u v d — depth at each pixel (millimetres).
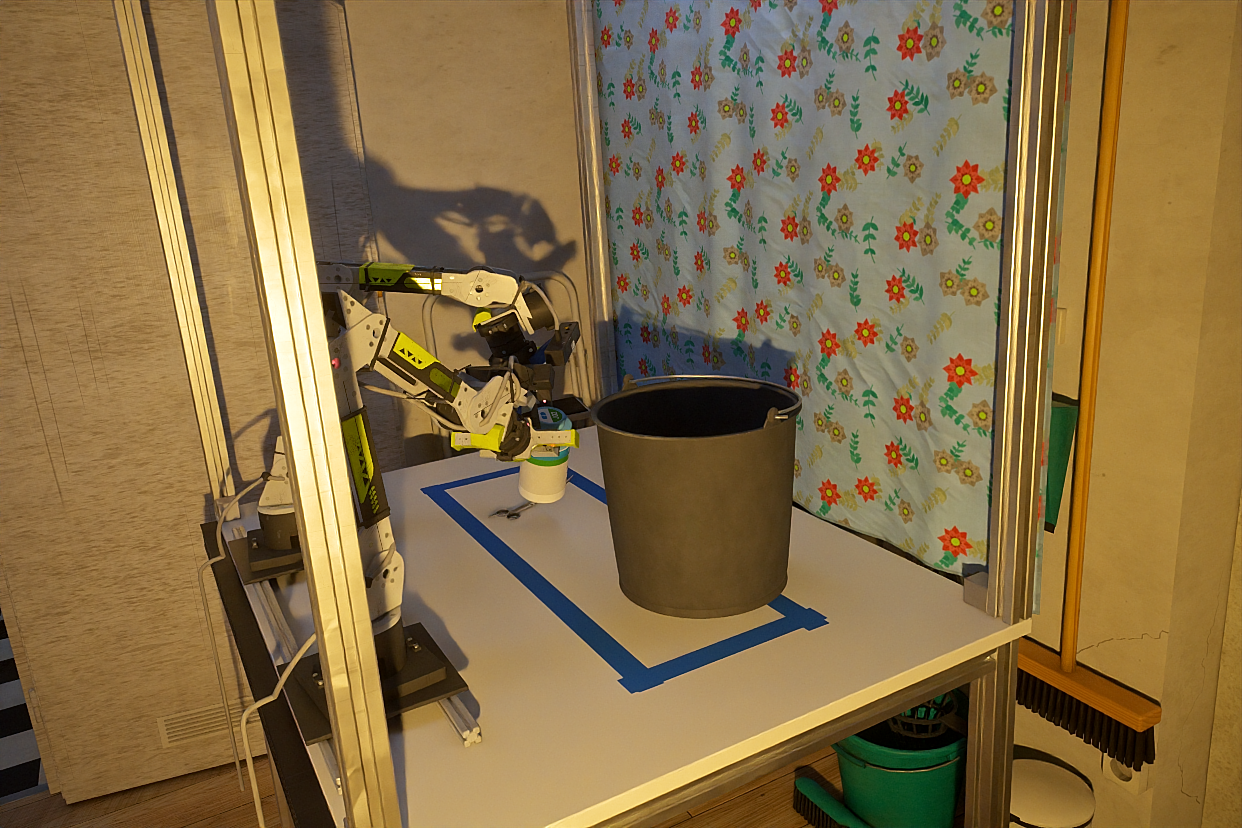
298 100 1932
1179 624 1504
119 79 1820
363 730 799
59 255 1856
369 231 2063
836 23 1336
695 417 1462
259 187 662
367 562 1081
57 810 2114
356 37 2135
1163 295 1398
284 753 1050
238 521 1732
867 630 1215
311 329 699
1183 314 1377
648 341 2016
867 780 1775
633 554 1287
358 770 795
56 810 2114
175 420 1999
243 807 2077
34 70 1772
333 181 1991
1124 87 1392
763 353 1637
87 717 2086
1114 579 1561
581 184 2013
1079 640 1646
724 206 1663
